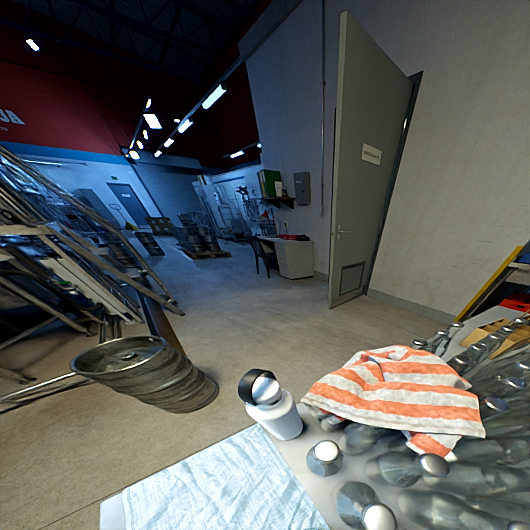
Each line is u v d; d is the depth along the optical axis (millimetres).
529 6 957
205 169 9941
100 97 7163
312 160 2311
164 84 7677
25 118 6759
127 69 7084
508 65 1084
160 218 8044
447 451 206
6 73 6107
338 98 1101
